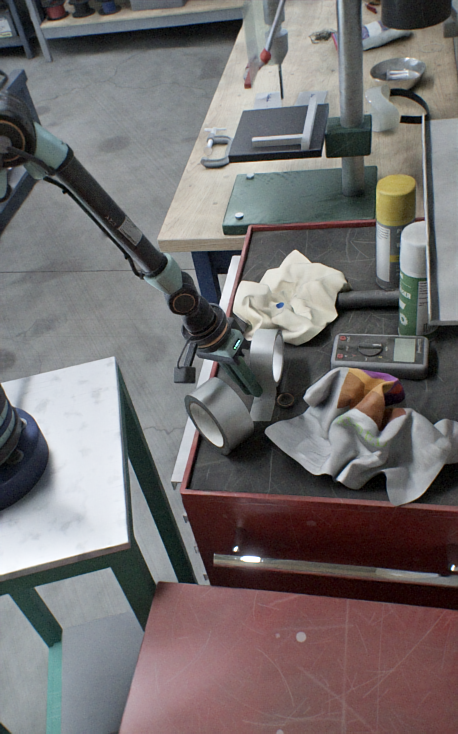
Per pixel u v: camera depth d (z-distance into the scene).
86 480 1.022
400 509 0.929
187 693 0.897
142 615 1.068
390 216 1.151
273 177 1.665
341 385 0.984
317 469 0.970
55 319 2.946
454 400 1.052
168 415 2.443
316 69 2.129
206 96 4.301
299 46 2.275
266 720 0.860
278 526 1.014
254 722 0.860
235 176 1.758
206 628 0.953
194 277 3.003
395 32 2.131
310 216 1.522
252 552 1.079
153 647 0.947
